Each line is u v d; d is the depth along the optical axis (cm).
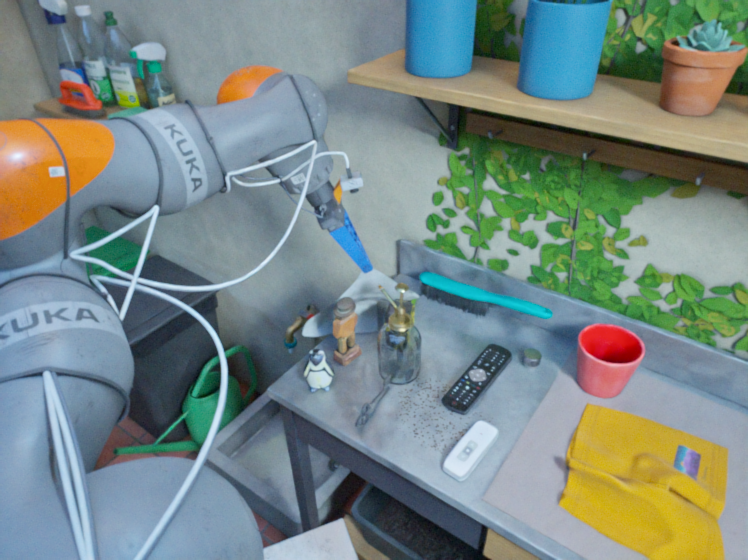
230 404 179.9
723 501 79.8
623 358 98.3
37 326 48.7
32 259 60.3
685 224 87.6
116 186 64.3
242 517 45.2
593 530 77.3
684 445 87.9
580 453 87.0
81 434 47.8
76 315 51.0
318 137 84.0
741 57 63.6
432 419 94.0
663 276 93.5
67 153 59.0
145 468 43.8
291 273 157.8
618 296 100.1
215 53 131.0
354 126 117.2
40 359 46.9
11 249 58.1
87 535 37.4
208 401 175.0
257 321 183.1
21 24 174.5
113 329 53.7
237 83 82.3
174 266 186.3
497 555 84.7
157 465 44.5
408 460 87.4
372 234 130.4
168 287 70.6
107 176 62.8
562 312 107.5
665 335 97.2
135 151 65.9
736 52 63.0
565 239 101.3
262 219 153.1
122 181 64.6
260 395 208.2
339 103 116.5
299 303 163.1
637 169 86.1
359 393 99.0
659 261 93.0
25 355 46.9
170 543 39.1
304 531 129.3
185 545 39.6
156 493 41.4
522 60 75.3
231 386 181.8
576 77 72.3
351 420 94.1
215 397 176.1
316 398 98.2
